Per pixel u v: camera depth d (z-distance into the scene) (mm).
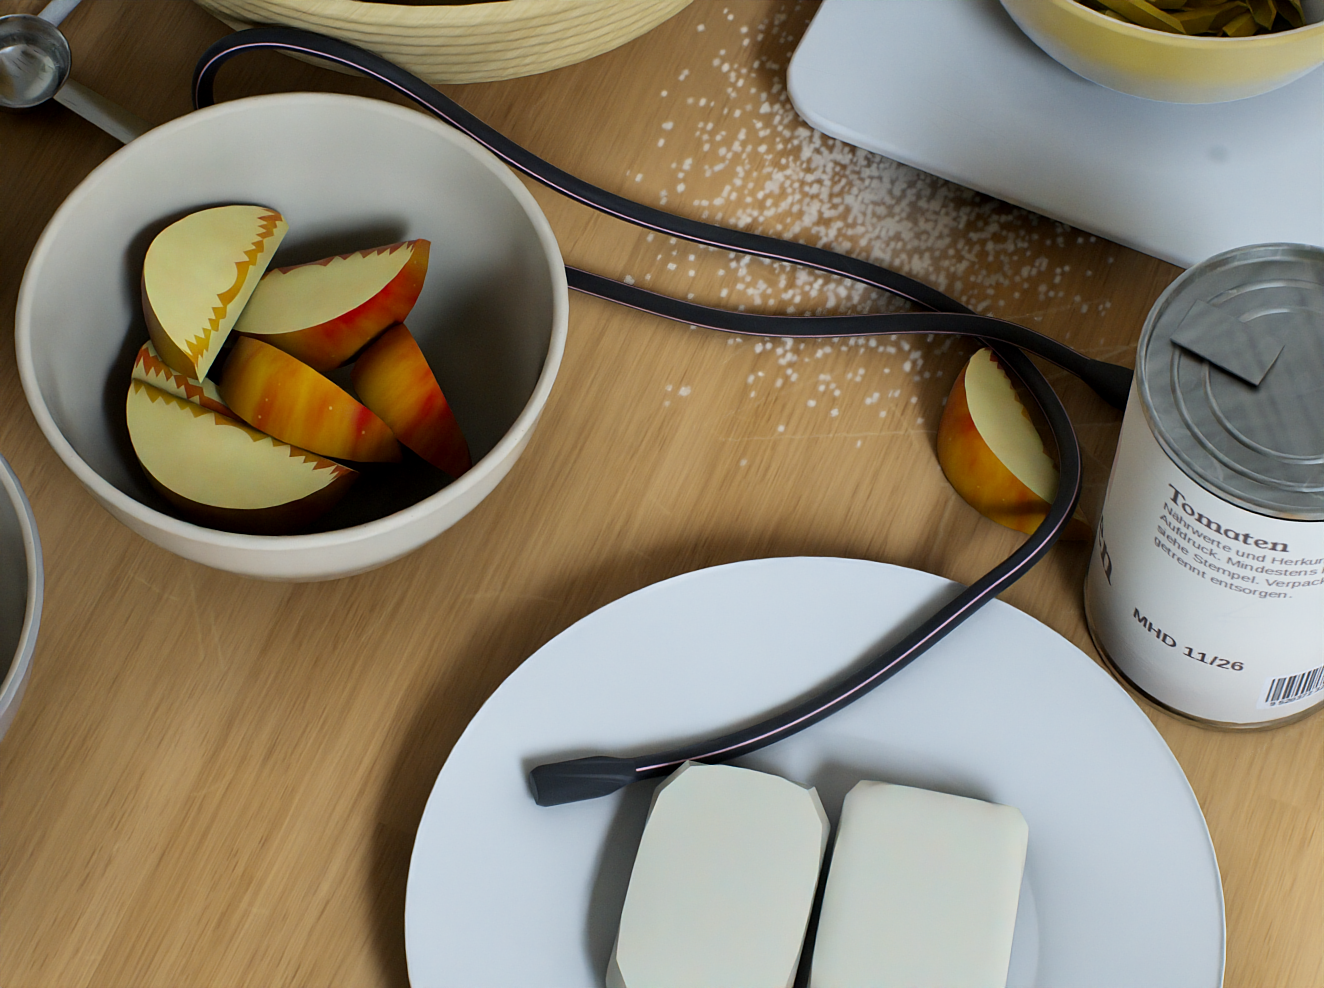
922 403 921
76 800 855
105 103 955
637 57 980
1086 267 945
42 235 865
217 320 875
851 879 824
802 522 901
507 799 842
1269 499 781
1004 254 946
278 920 839
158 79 974
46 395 849
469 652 879
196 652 878
